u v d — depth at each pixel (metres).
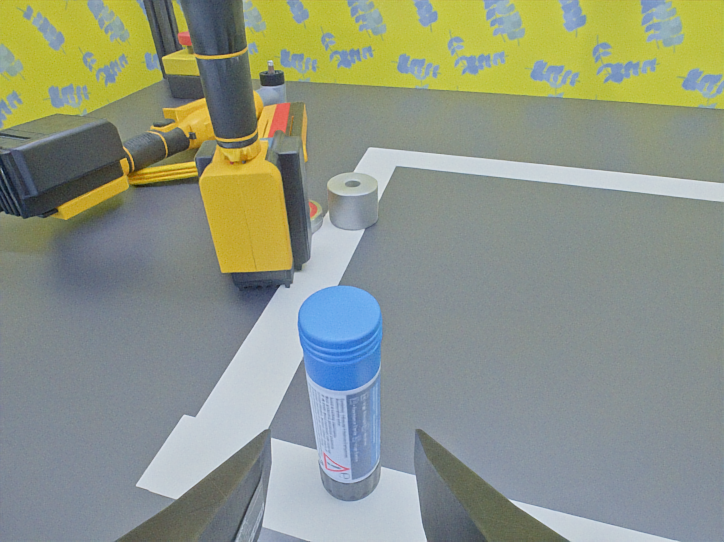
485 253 0.318
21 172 0.297
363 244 0.330
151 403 0.223
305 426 0.211
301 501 0.183
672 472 0.188
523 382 0.228
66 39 0.546
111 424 0.214
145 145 0.401
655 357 0.239
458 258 0.314
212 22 0.191
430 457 0.101
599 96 0.581
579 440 0.202
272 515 0.179
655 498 0.180
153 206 0.384
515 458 0.196
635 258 0.309
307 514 0.179
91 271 0.312
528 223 0.348
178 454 0.201
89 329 0.266
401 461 0.196
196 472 0.194
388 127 0.519
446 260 0.312
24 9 0.491
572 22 0.543
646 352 0.242
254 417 0.215
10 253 0.332
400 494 0.185
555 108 0.560
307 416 0.215
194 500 0.082
